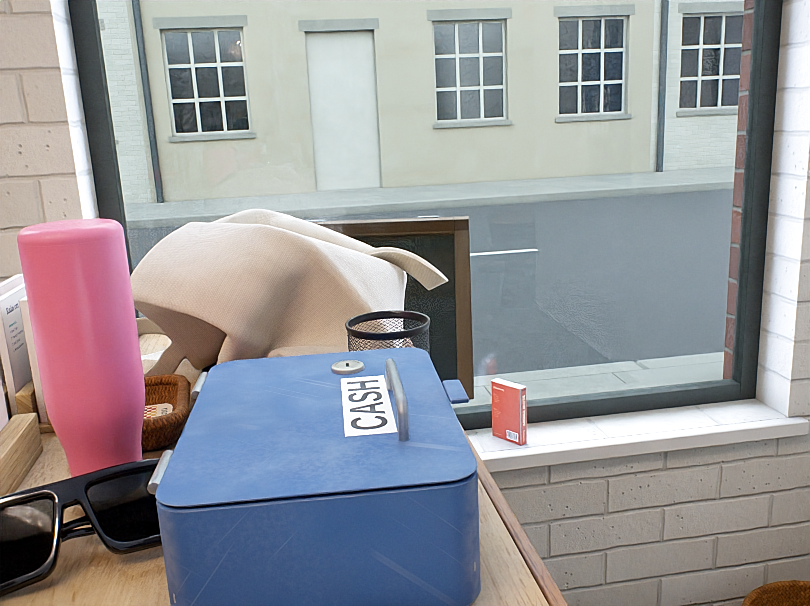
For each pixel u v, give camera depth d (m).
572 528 1.420
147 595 0.483
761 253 1.461
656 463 1.416
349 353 0.649
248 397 0.557
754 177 1.423
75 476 0.525
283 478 0.429
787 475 1.470
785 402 1.442
